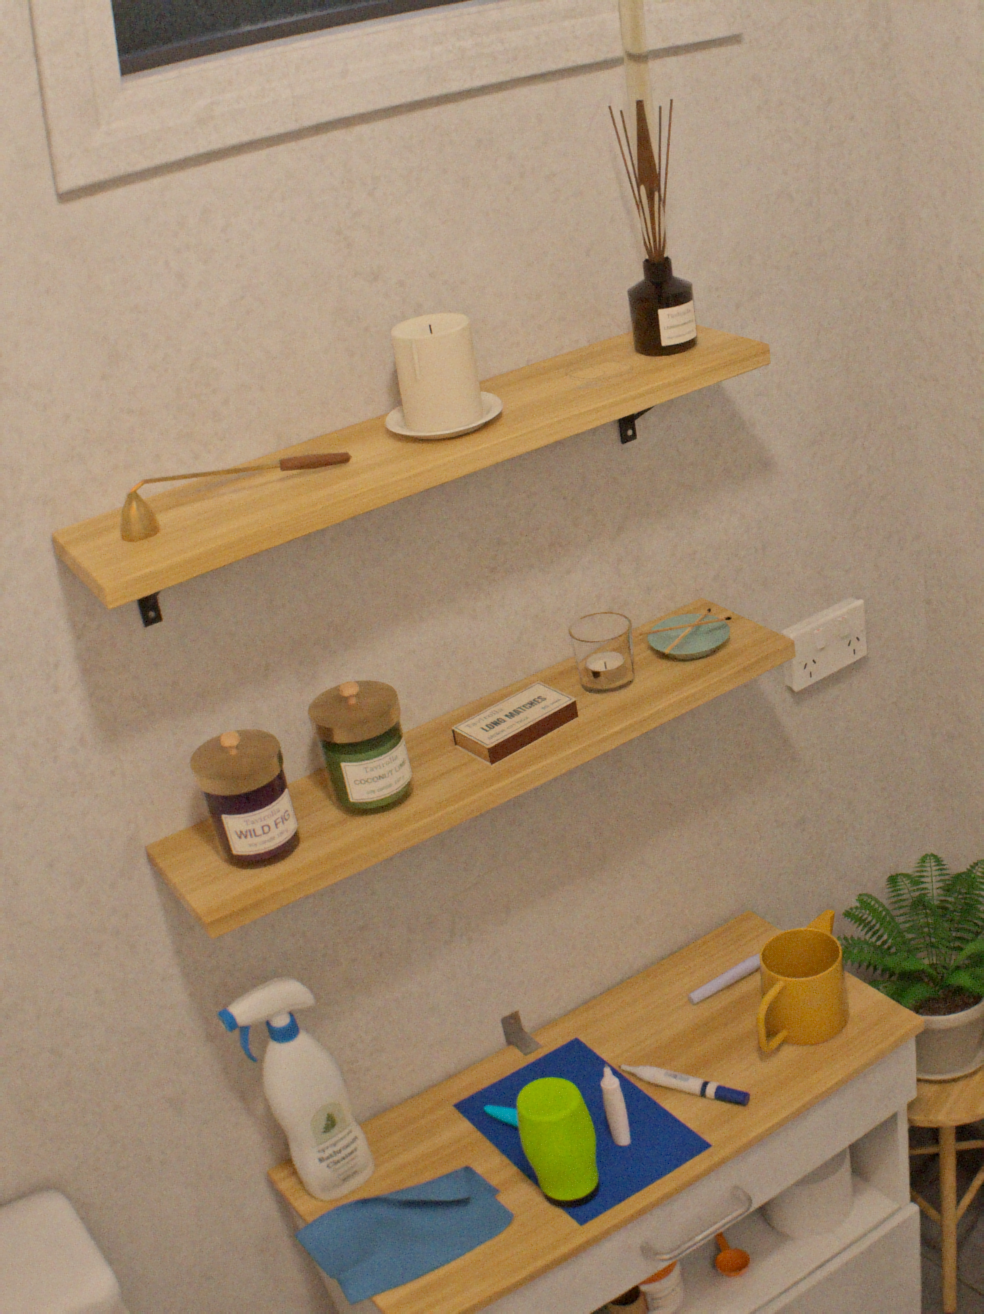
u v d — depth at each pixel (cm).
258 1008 132.4
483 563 149.7
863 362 177.7
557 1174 137.4
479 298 142.6
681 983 172.5
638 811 170.8
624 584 162.0
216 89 119.3
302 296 130.6
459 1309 127.7
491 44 135.0
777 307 167.2
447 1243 135.4
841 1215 173.3
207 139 119.4
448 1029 159.6
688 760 174.0
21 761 121.3
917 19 165.6
